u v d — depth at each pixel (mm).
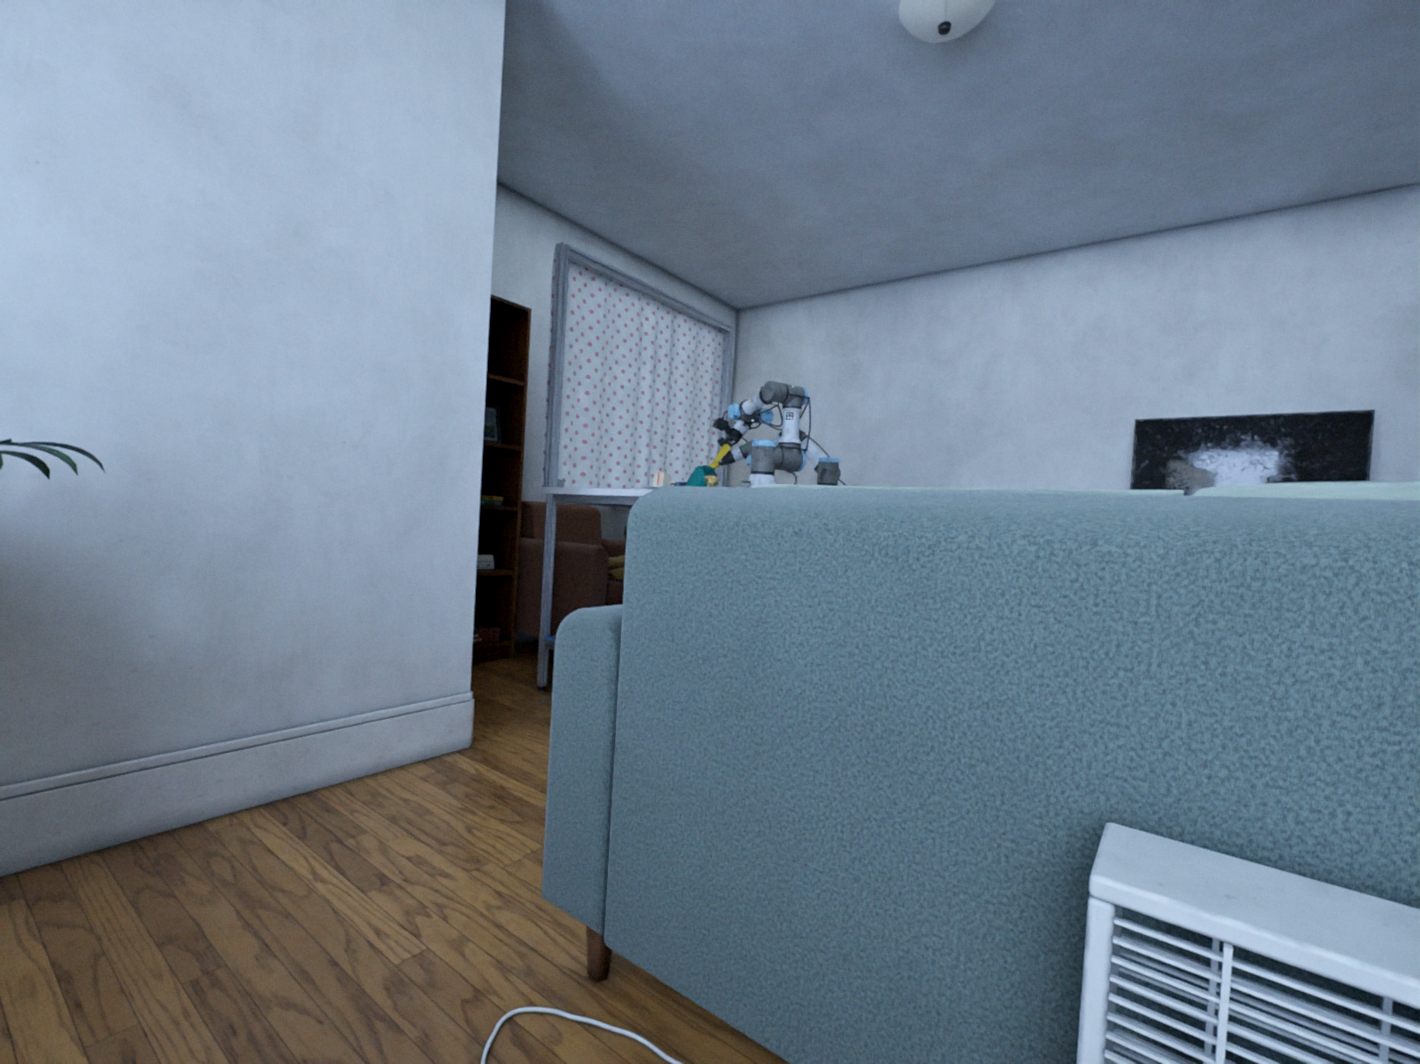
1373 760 466
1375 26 2041
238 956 1033
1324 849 480
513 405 3218
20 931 1061
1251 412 3213
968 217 3419
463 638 1968
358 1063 850
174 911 1134
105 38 1262
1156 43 2162
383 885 1247
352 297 1655
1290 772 492
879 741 690
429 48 1777
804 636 747
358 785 1678
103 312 1282
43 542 1234
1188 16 2044
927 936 655
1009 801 611
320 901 1186
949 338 4115
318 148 1572
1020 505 637
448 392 1881
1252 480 3130
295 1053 860
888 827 682
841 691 718
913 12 1993
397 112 1718
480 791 1684
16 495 1202
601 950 1018
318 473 1615
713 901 818
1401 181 2867
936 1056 648
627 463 3045
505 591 3227
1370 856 466
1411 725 455
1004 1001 611
